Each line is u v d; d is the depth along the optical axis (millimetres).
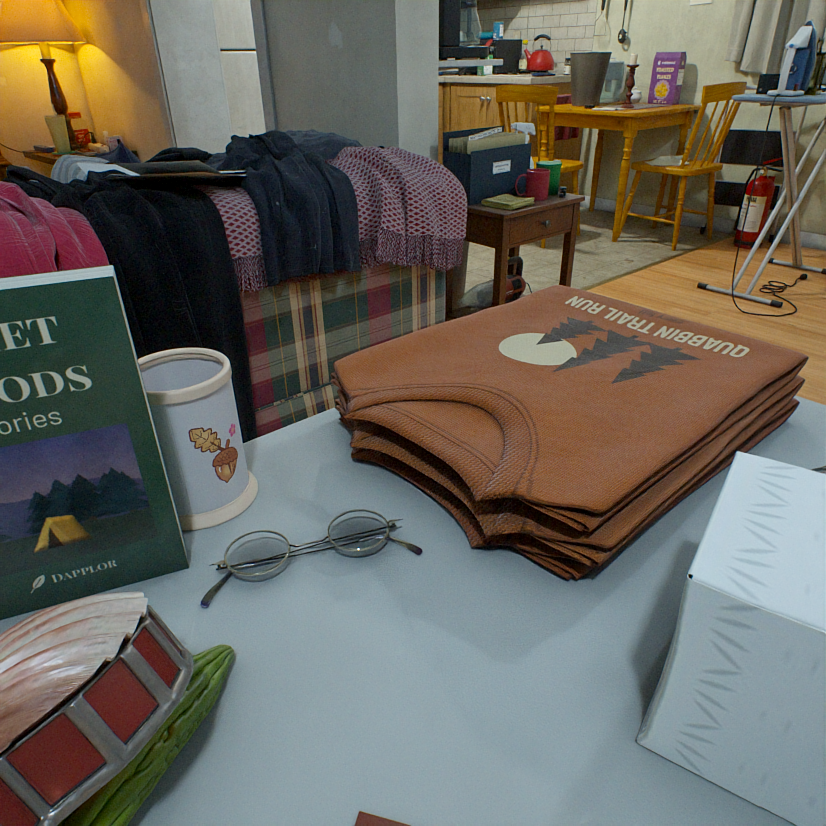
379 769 298
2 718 220
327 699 331
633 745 306
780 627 236
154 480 379
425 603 388
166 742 285
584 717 319
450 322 622
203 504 450
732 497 294
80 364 332
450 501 463
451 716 321
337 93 2227
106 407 347
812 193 3650
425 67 2062
